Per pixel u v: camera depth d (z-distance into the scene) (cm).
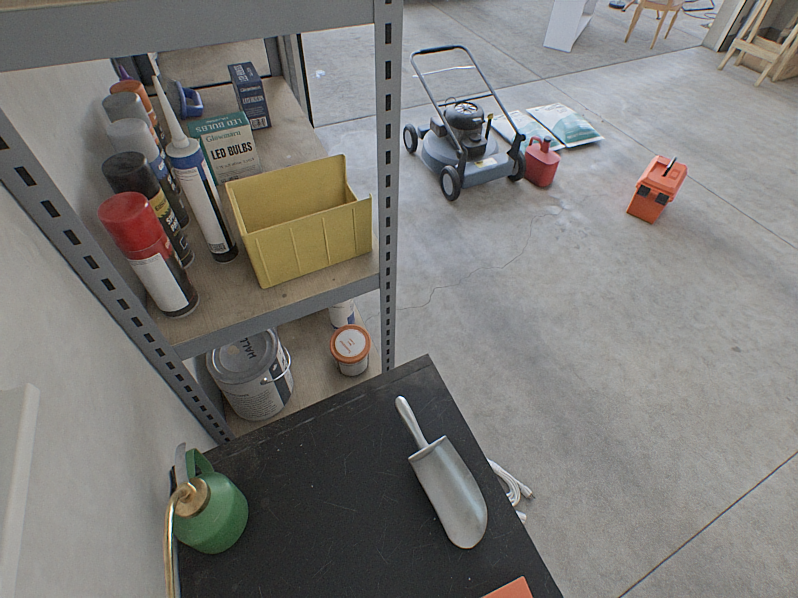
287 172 73.7
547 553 131.0
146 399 57.4
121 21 35.0
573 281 208.7
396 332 184.2
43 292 40.3
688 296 205.1
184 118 104.4
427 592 49.5
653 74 385.8
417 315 190.9
